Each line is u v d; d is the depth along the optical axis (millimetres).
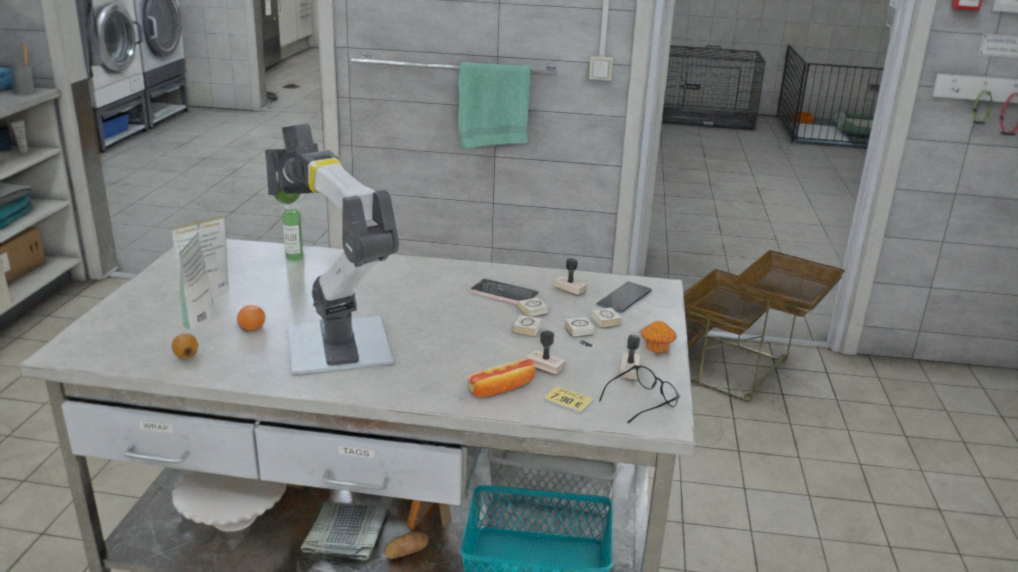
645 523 2239
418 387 1758
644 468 2453
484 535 2168
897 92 3149
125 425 1814
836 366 3504
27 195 3674
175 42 6460
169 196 5048
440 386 1764
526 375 1757
